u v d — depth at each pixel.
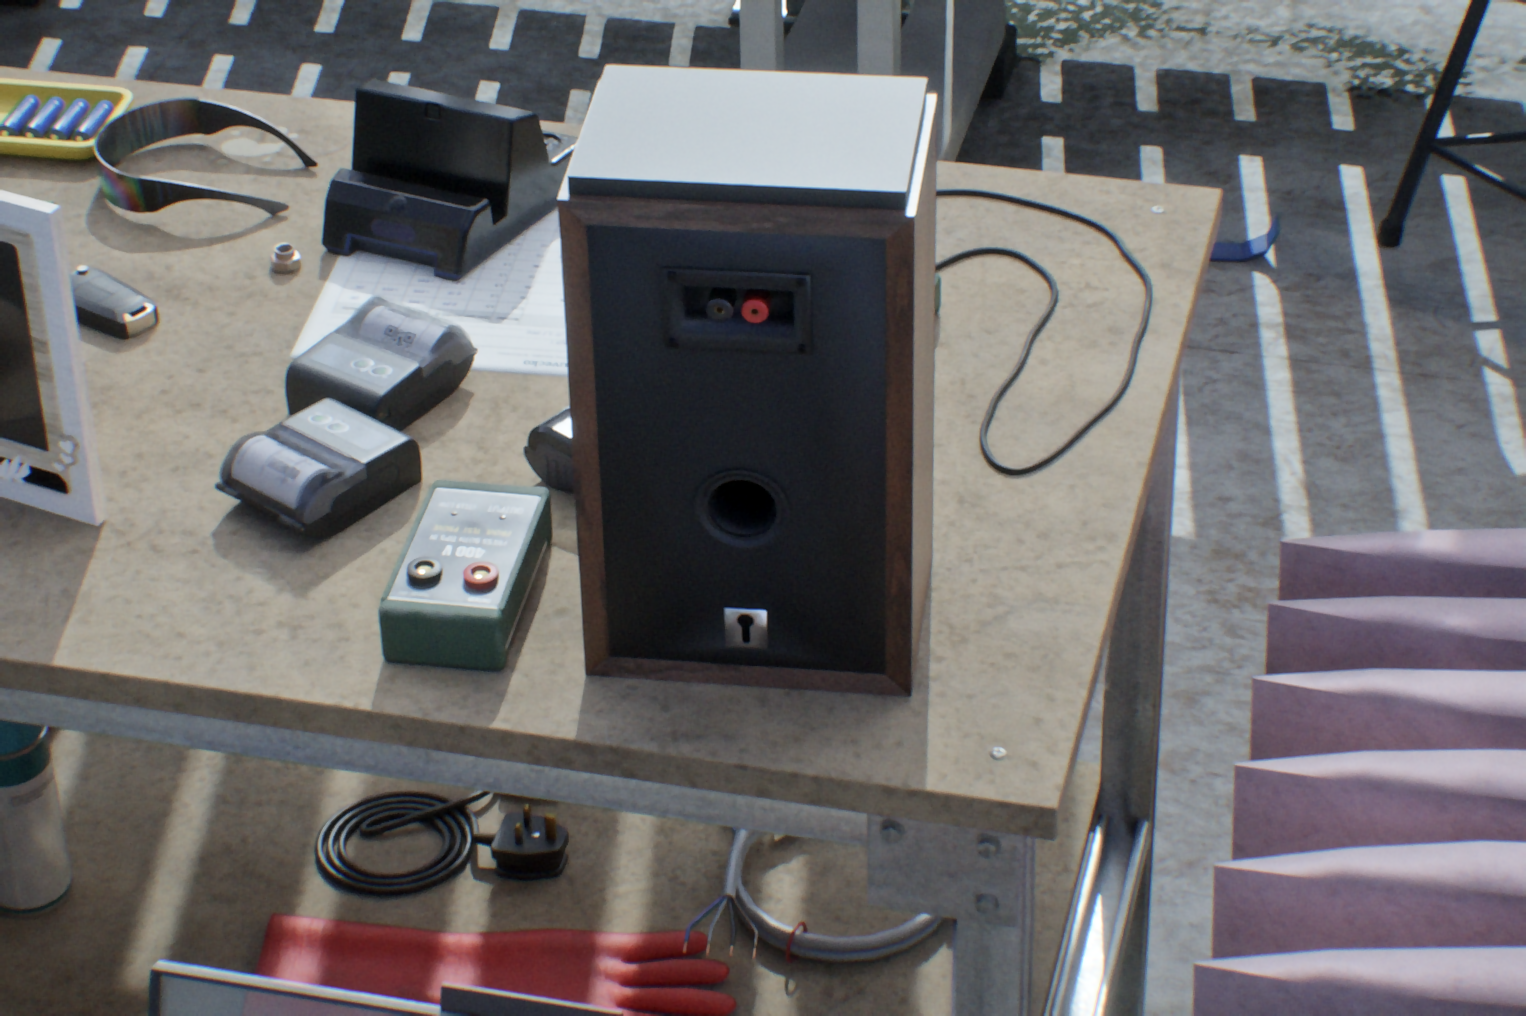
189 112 2.552
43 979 2.570
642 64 4.410
